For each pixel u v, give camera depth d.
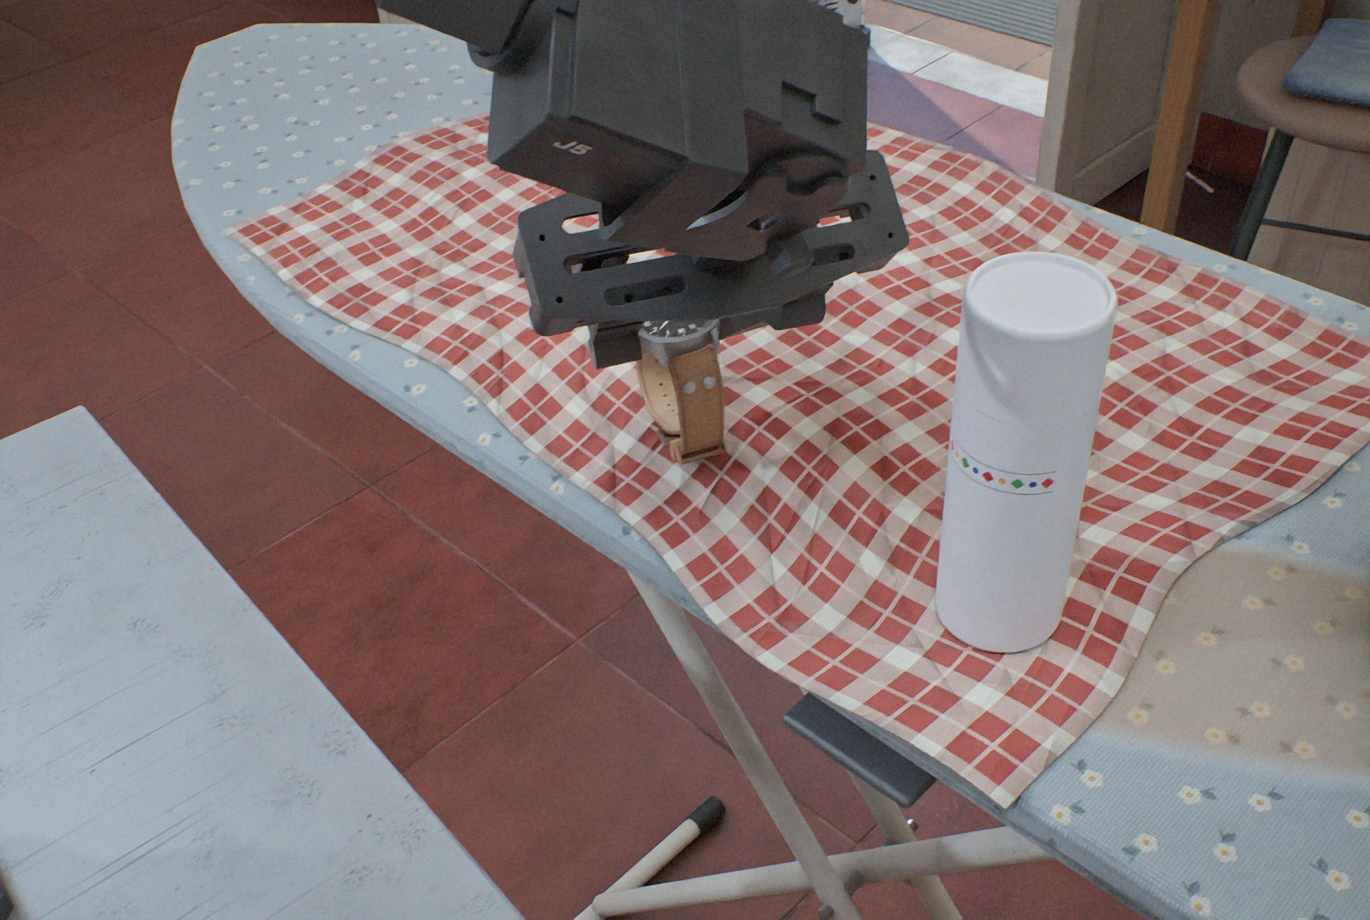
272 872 0.492
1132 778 0.495
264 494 1.984
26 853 0.503
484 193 0.843
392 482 1.992
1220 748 0.503
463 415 0.676
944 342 0.703
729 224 0.449
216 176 0.879
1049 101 2.263
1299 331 0.695
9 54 3.256
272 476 2.015
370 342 0.728
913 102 2.848
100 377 2.227
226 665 0.570
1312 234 2.196
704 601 0.570
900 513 0.606
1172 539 0.585
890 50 3.048
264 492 1.988
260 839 0.503
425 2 0.343
